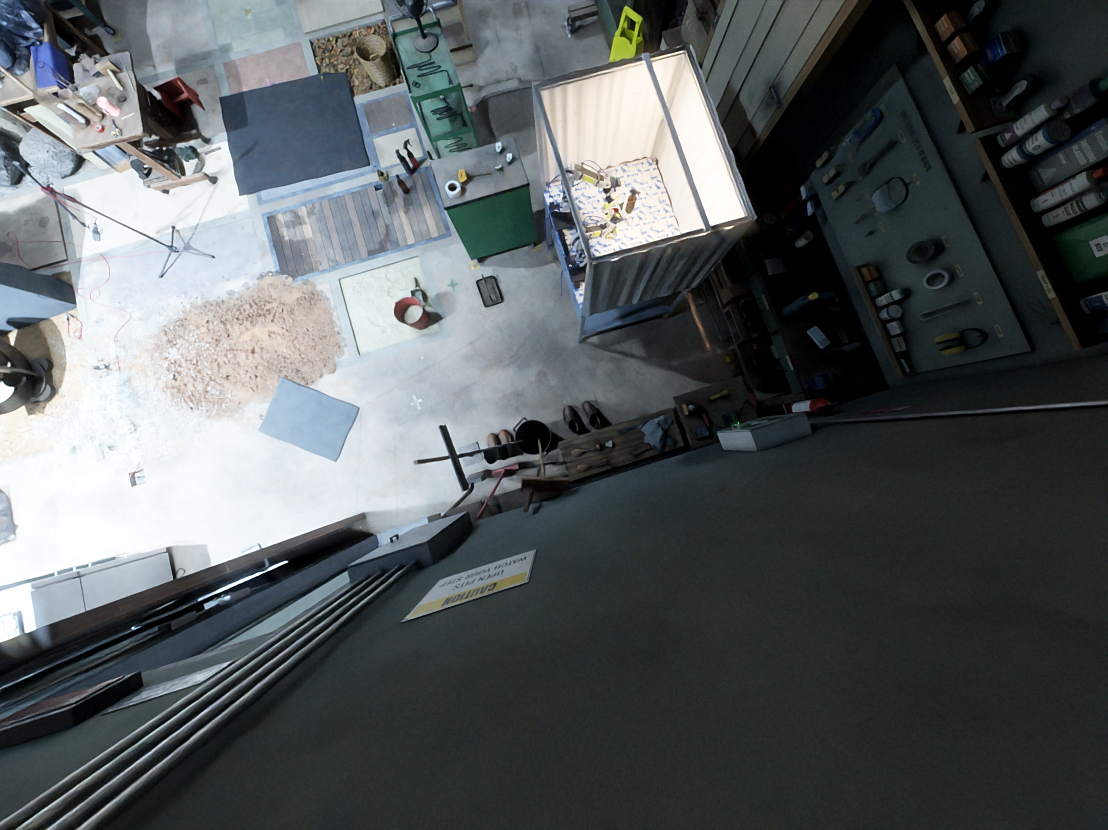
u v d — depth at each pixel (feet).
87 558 10.241
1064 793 0.718
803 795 0.851
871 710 0.999
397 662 2.145
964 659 1.064
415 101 8.649
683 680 1.318
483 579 3.171
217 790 1.507
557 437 10.514
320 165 11.436
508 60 11.808
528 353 10.781
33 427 10.753
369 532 10.266
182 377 10.698
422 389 10.687
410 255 11.127
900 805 0.778
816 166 7.329
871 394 7.360
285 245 11.186
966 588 1.338
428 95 8.605
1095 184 3.874
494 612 2.428
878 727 0.950
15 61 9.542
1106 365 3.907
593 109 7.047
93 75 9.546
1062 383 3.734
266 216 11.292
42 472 10.503
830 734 0.970
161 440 10.579
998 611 1.194
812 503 2.606
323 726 1.729
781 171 8.253
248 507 10.362
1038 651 1.019
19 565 10.233
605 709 1.296
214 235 11.236
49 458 10.544
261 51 11.900
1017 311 5.094
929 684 1.022
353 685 2.033
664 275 7.222
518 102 11.647
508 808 1.041
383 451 10.504
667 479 5.132
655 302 10.138
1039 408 3.038
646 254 6.016
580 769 1.093
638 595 2.050
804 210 7.983
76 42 11.978
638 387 10.653
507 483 10.386
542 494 6.897
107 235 11.258
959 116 5.038
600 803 0.976
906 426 3.954
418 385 10.701
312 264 11.115
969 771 0.799
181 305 11.005
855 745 0.924
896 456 3.062
